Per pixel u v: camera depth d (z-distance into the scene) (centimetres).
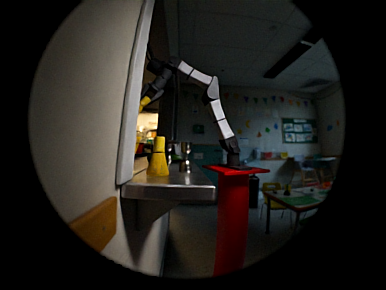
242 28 182.4
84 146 16.8
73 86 14.4
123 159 26.2
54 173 11.7
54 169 11.8
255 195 218.6
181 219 182.0
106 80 21.5
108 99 22.5
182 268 92.7
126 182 27.8
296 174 321.3
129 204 32.6
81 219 13.6
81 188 15.8
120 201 27.5
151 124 565.6
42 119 10.5
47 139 11.1
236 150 64.7
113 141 24.8
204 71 300.6
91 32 16.3
